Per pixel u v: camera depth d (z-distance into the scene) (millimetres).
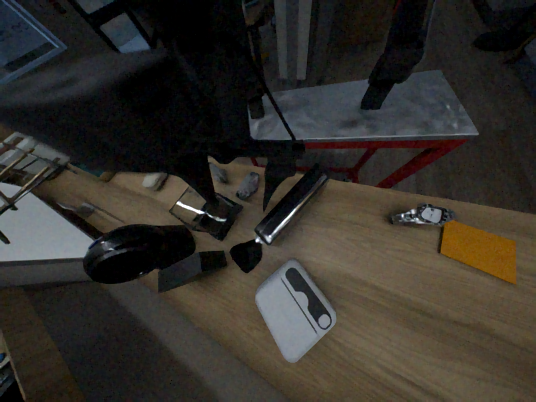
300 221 278
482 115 1031
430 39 1557
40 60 1951
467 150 948
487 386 151
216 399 154
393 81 317
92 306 207
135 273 218
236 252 261
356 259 229
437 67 1347
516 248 192
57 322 170
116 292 250
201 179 158
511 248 191
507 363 155
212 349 210
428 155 363
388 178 516
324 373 183
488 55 1265
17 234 237
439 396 156
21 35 1807
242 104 97
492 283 183
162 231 251
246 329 223
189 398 146
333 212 271
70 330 167
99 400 123
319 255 244
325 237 255
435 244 214
